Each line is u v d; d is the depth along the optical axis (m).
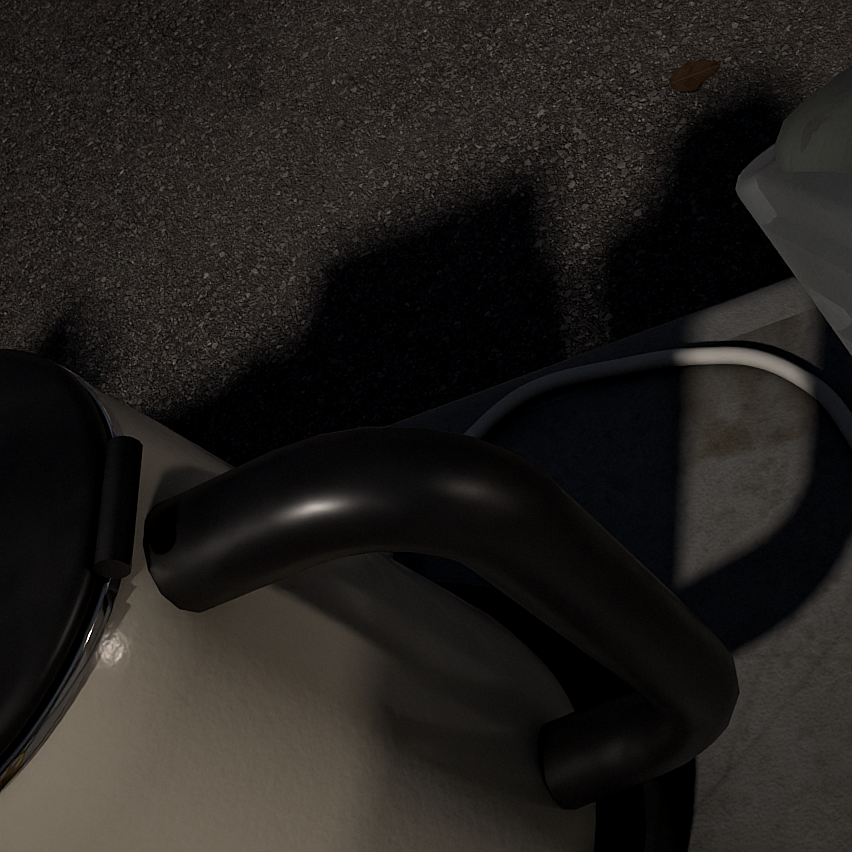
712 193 1.549
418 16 1.983
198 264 1.954
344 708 0.324
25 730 0.268
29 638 0.270
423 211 1.773
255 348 1.805
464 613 0.401
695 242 1.527
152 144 2.165
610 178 1.638
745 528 0.460
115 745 0.280
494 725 0.371
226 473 0.286
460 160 1.786
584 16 1.804
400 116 1.891
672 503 0.479
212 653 0.296
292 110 2.022
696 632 0.329
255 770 0.304
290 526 0.273
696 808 0.422
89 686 0.275
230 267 1.914
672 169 1.596
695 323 0.512
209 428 1.775
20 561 0.279
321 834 0.319
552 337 1.563
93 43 2.424
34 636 0.270
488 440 0.534
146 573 0.287
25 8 2.632
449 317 1.658
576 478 0.505
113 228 2.105
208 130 2.106
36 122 2.387
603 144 1.671
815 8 1.608
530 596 0.293
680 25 1.706
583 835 0.391
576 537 0.289
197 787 0.294
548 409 0.526
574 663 0.445
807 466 0.460
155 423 0.330
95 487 0.285
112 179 2.174
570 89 1.748
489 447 0.280
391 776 0.333
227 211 1.981
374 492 0.268
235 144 2.052
